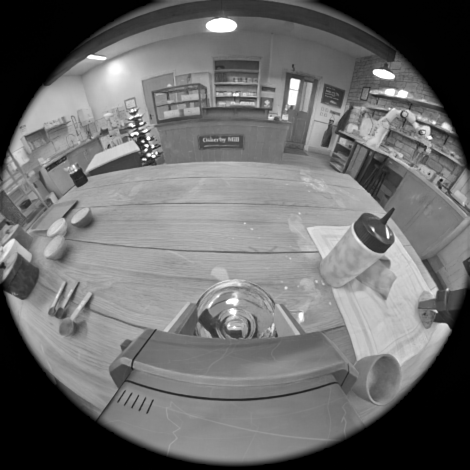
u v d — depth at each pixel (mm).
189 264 292
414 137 1089
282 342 51
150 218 390
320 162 3021
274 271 284
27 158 1062
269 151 1782
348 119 2471
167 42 1567
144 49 1579
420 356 100
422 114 809
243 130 1585
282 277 274
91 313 190
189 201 446
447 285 663
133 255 299
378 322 183
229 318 107
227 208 422
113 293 229
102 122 2726
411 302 190
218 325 106
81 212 363
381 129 1068
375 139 1204
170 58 1880
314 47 1585
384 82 1197
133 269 274
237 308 114
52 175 1582
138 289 244
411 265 261
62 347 121
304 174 613
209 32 1504
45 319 142
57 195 1881
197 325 114
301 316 124
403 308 186
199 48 1783
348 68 1751
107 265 273
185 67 2098
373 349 149
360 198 502
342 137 2402
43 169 1370
